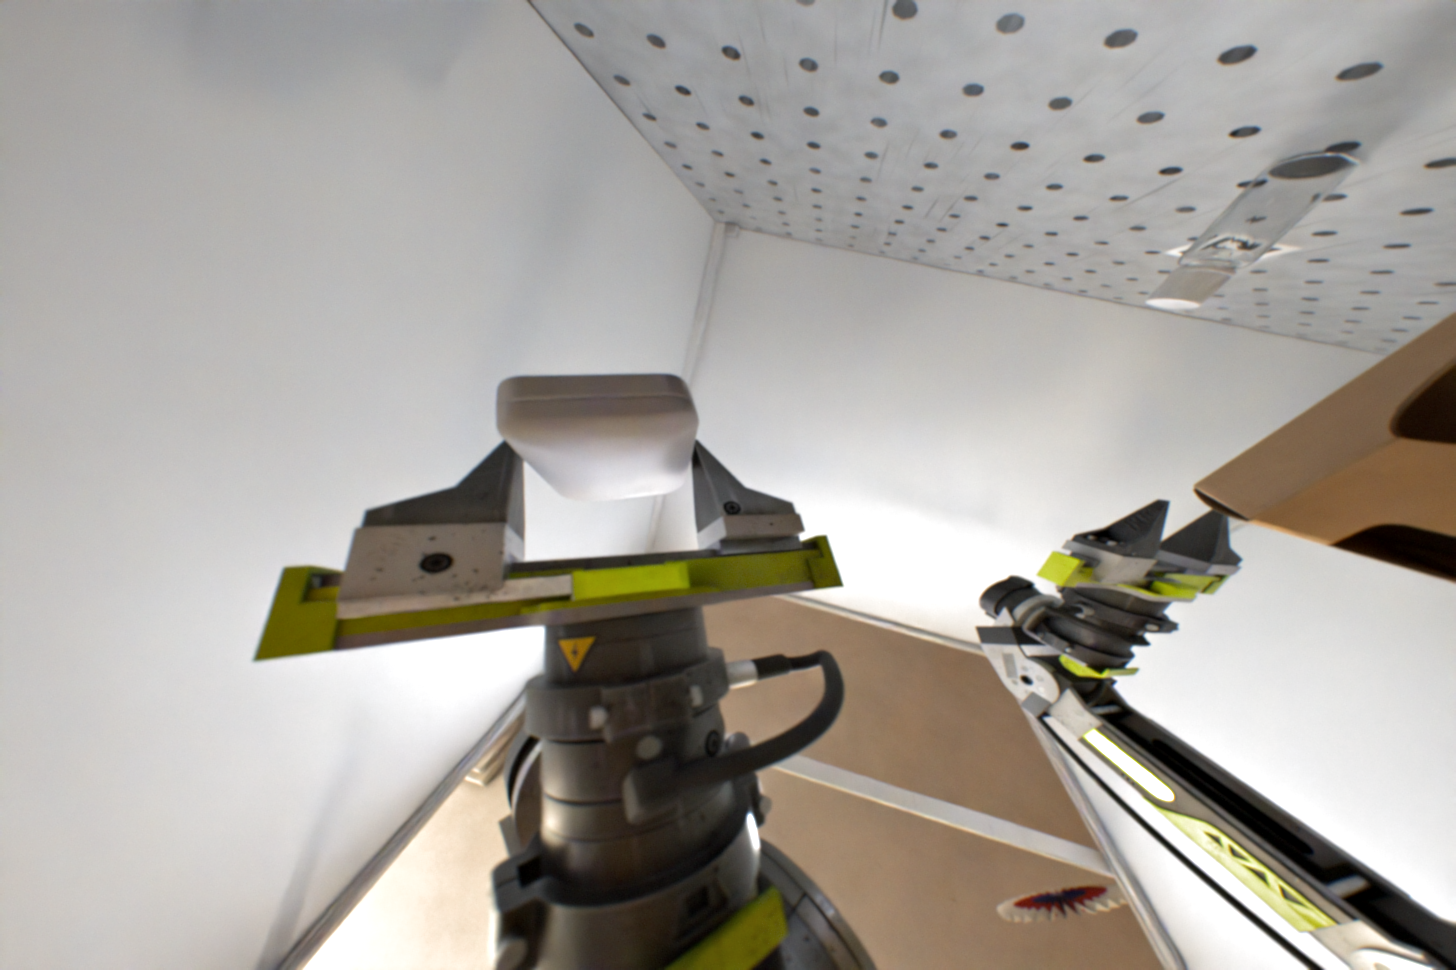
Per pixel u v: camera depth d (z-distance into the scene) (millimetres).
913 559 921
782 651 2369
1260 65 160
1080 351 582
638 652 103
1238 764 556
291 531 219
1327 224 256
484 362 293
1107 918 1316
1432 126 170
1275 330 505
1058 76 187
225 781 247
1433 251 260
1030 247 409
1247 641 604
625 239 390
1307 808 484
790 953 96
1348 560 542
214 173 142
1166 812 253
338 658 287
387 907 1216
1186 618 693
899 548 909
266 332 174
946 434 710
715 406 786
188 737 216
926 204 360
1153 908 573
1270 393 560
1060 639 324
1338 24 139
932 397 674
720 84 250
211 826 251
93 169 121
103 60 115
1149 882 589
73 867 193
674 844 86
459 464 314
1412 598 479
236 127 142
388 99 178
